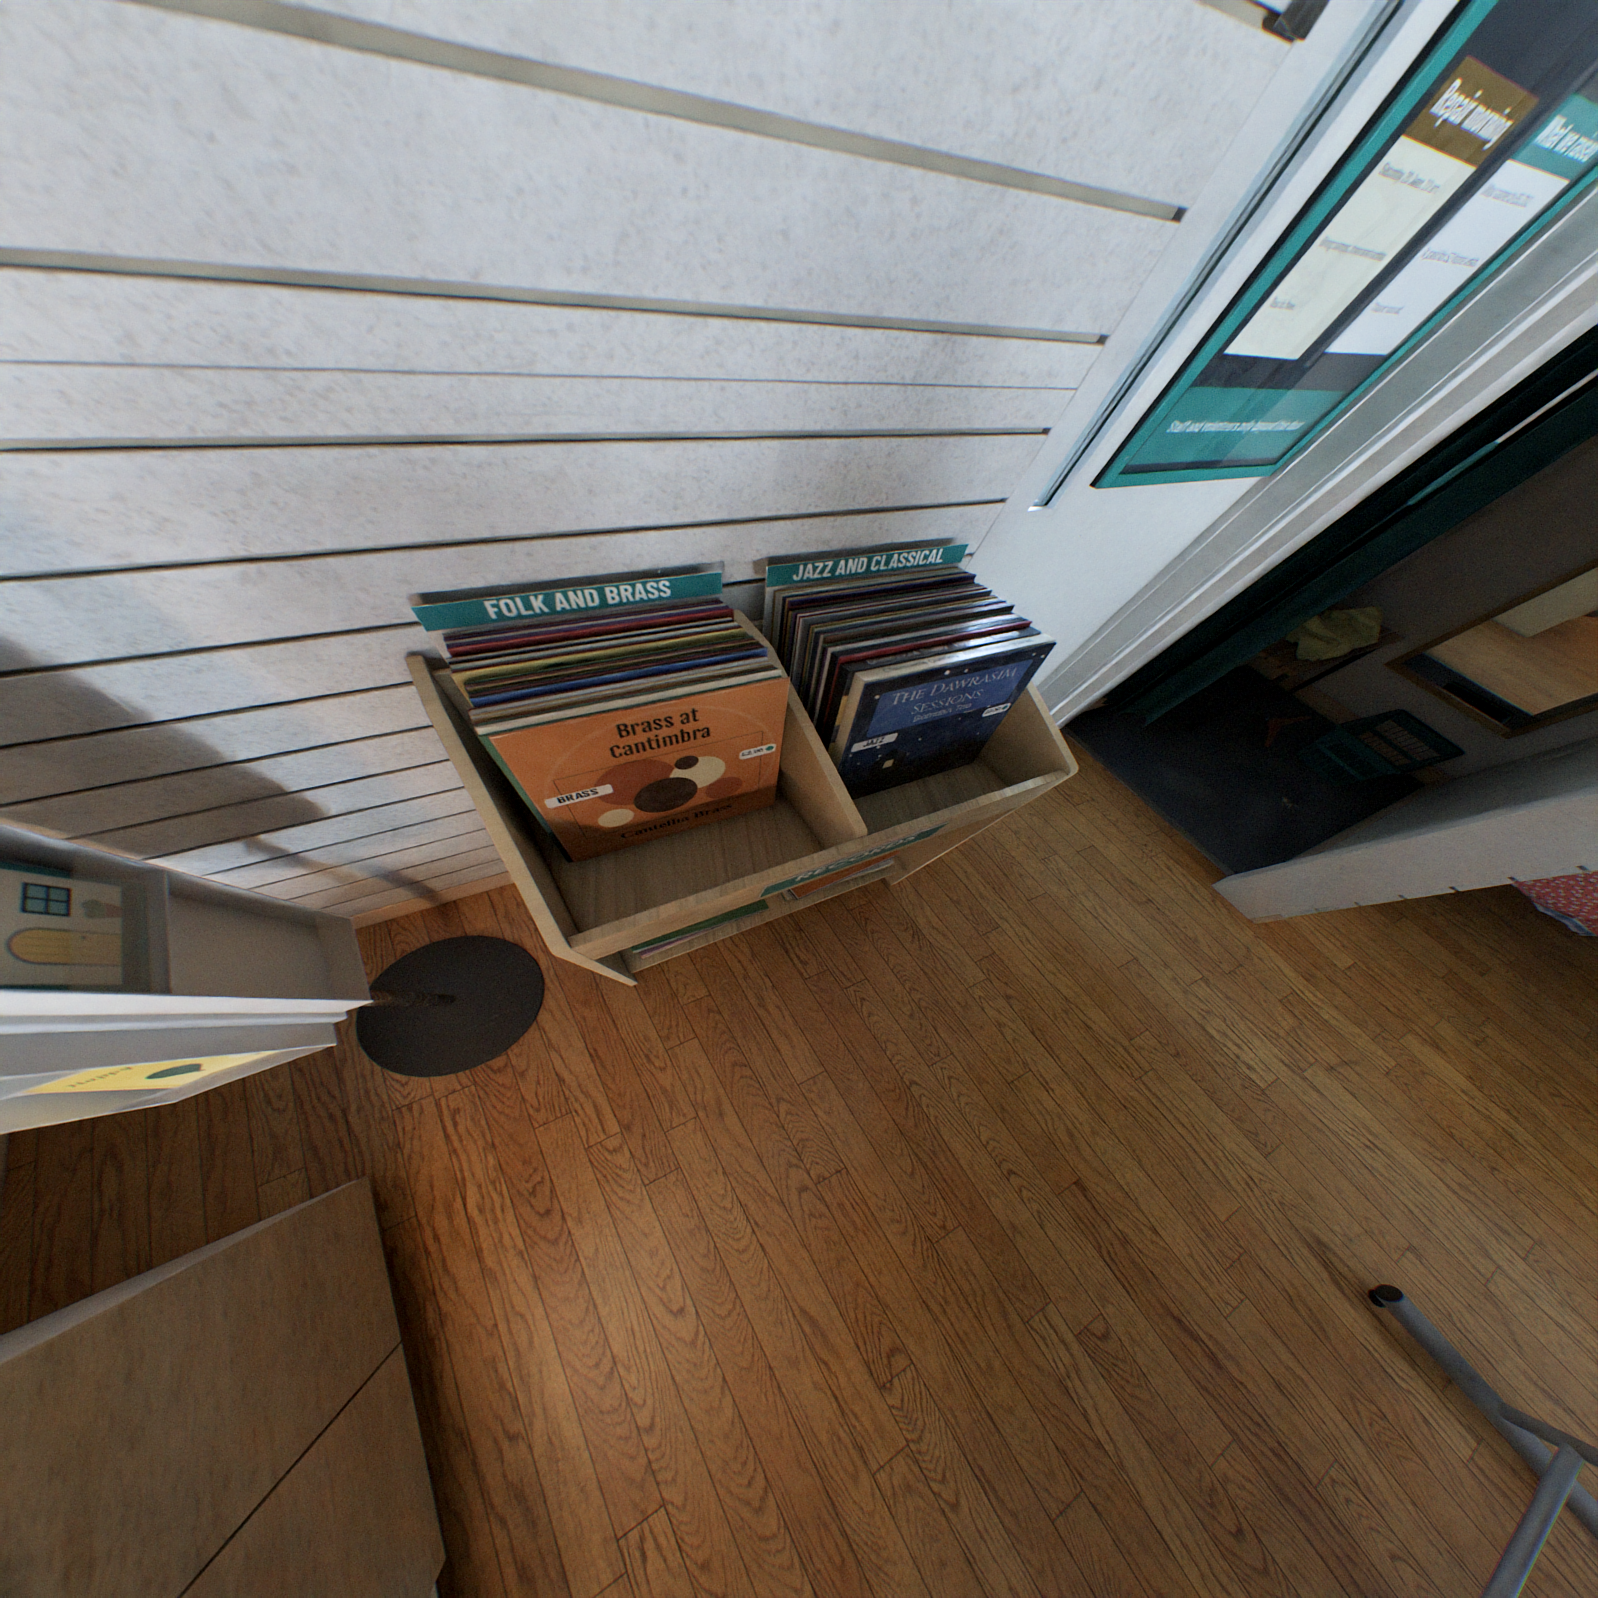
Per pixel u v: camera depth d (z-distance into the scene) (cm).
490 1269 93.8
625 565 58.1
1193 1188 118.4
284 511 40.9
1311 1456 96.0
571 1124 107.8
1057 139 38.3
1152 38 35.2
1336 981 156.2
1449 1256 118.3
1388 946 166.8
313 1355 67.9
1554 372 91.4
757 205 35.3
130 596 42.2
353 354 34.3
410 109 26.9
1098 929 154.1
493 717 47.8
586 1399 86.7
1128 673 168.2
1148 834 179.0
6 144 23.7
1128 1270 107.9
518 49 26.5
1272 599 136.8
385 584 49.5
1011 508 75.2
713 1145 109.4
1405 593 199.8
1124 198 44.5
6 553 36.8
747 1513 82.4
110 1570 43.4
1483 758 201.6
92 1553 42.9
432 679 55.8
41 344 29.2
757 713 60.3
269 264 29.7
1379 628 187.3
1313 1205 120.2
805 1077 119.5
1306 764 213.3
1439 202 66.3
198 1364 55.9
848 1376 92.9
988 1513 86.2
